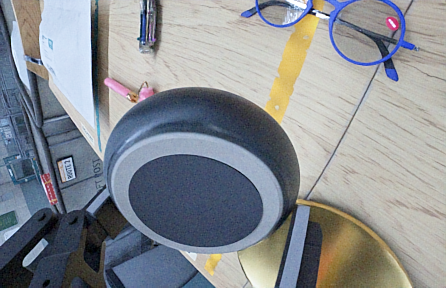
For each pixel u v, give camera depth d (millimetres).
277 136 75
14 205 4532
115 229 109
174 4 236
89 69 371
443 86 111
